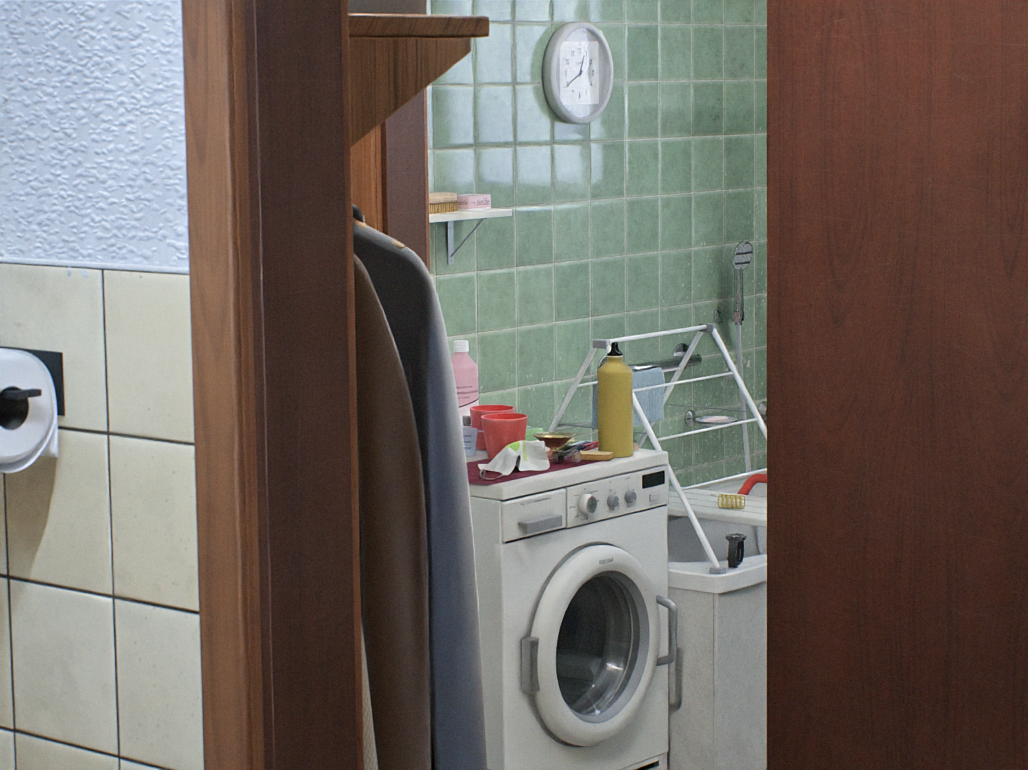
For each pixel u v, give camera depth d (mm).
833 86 3839
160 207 2240
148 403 2268
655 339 6641
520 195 6153
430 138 5876
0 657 2451
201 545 2229
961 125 3652
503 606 5227
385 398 2464
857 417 3865
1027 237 3578
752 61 6903
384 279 2532
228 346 2179
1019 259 3593
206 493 2218
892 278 3783
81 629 2365
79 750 2387
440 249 5933
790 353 3963
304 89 2203
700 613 5697
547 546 5329
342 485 2278
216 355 2190
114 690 2344
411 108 4641
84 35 2282
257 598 2221
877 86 3770
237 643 2212
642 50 6502
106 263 2289
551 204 6255
